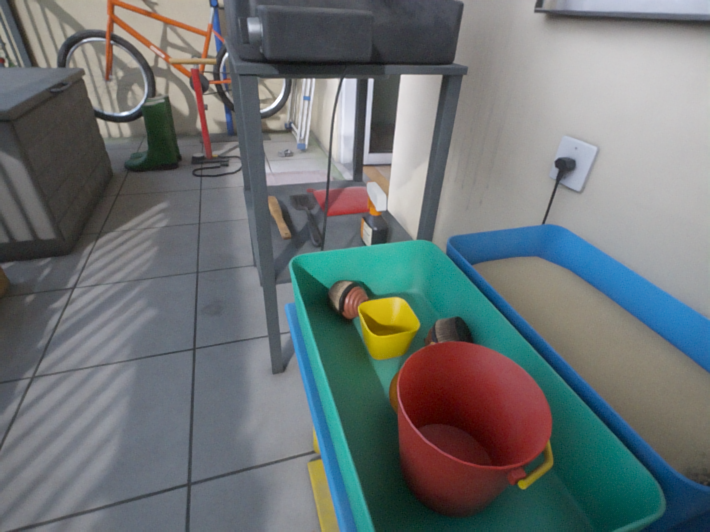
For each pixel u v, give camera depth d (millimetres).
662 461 349
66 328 1156
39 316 1193
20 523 728
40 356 1063
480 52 991
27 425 893
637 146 643
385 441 464
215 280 1387
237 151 2588
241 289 1350
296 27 528
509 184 953
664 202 614
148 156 2192
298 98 2945
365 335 566
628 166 662
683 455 414
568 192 788
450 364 439
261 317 1235
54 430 885
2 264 1409
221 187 2078
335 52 560
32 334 1129
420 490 390
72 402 948
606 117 688
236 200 1951
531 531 390
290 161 2470
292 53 544
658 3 611
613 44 659
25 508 750
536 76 827
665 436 432
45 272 1381
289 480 816
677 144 585
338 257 631
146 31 2452
